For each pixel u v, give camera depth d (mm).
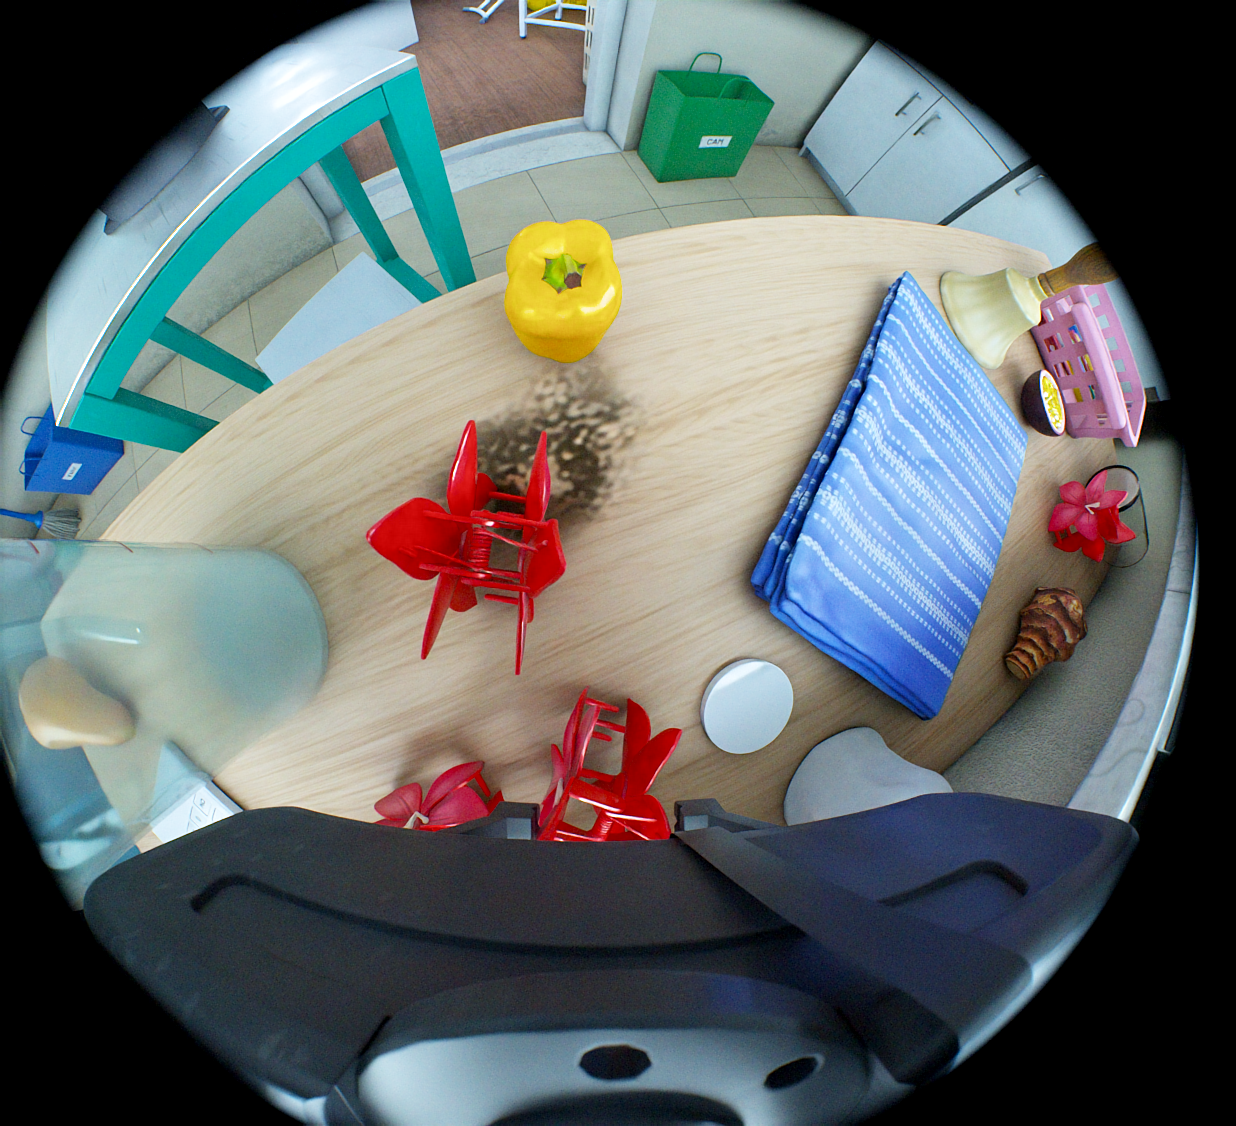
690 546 171
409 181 288
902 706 191
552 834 106
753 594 175
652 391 163
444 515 100
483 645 167
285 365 568
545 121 822
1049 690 191
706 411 166
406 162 254
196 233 152
